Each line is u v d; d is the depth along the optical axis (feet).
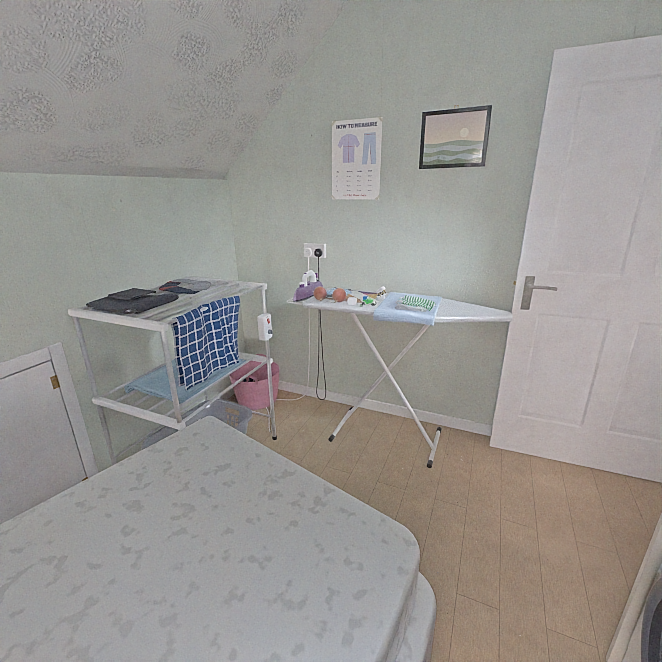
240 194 8.248
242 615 1.467
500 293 6.689
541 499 6.033
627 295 5.604
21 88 4.007
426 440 7.515
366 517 1.898
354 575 1.612
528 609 4.460
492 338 7.002
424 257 7.037
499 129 5.910
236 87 6.164
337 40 6.456
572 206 5.509
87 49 4.112
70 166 5.300
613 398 6.141
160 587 1.578
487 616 4.395
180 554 1.721
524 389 6.663
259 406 8.655
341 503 1.986
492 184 6.194
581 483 6.343
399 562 1.664
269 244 8.356
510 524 5.595
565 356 6.217
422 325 7.487
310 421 8.217
